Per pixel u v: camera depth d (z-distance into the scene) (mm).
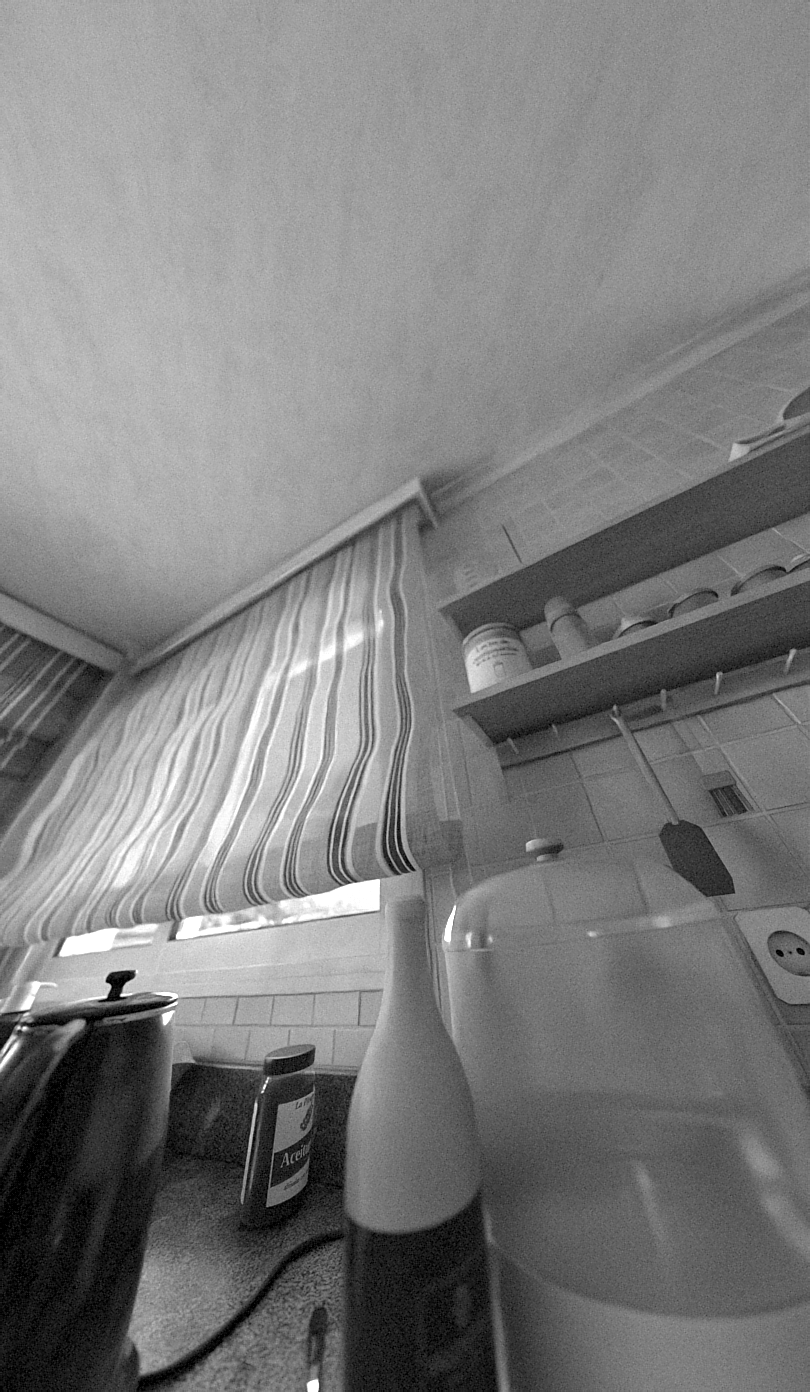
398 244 811
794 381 781
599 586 686
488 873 531
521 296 901
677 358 1020
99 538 1310
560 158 732
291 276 836
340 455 1167
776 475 533
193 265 805
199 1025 632
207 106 644
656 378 1046
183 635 1597
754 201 799
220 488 1213
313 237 790
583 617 709
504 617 731
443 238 810
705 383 943
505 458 1206
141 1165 233
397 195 754
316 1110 454
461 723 715
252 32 590
